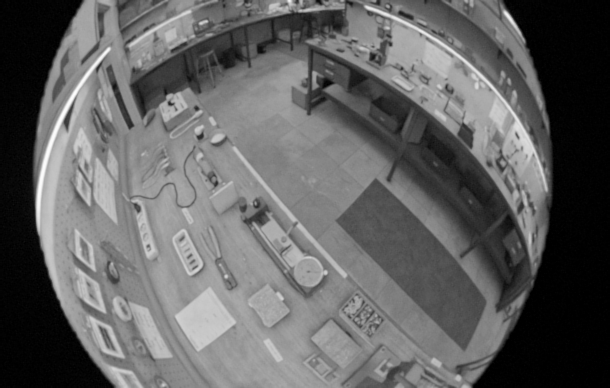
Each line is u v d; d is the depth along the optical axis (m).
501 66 0.636
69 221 0.189
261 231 0.717
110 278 0.278
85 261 0.191
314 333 0.525
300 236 0.724
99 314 0.157
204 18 2.485
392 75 1.420
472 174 1.404
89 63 0.211
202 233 0.725
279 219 0.763
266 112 2.481
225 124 2.382
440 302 1.134
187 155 0.956
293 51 3.611
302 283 0.551
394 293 1.279
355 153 2.086
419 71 1.556
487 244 1.146
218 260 0.668
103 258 0.315
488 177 0.857
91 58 0.221
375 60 1.494
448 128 1.072
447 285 1.209
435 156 1.553
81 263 0.185
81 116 0.375
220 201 0.730
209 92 2.851
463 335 0.818
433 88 1.384
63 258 0.104
